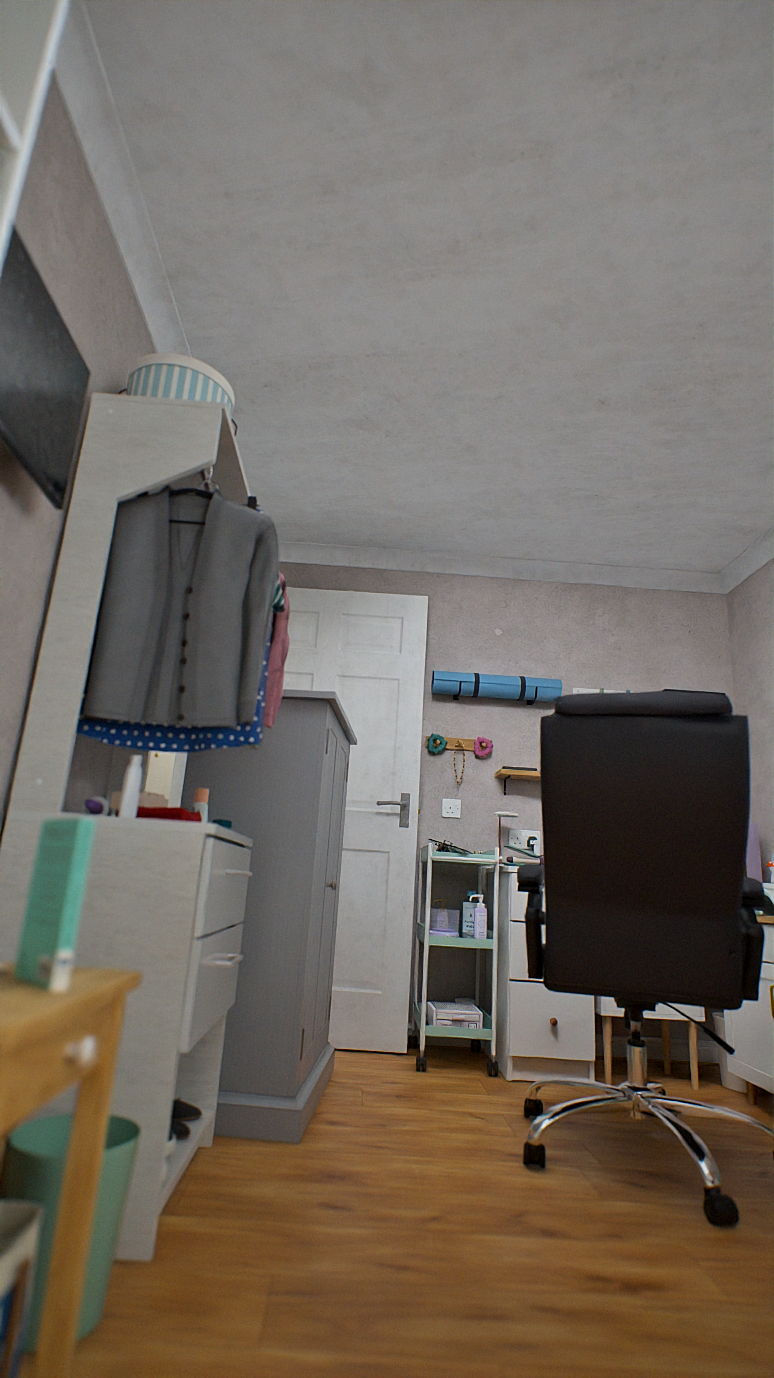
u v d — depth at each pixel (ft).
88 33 4.637
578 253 6.022
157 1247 4.171
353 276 6.400
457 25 4.486
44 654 4.946
